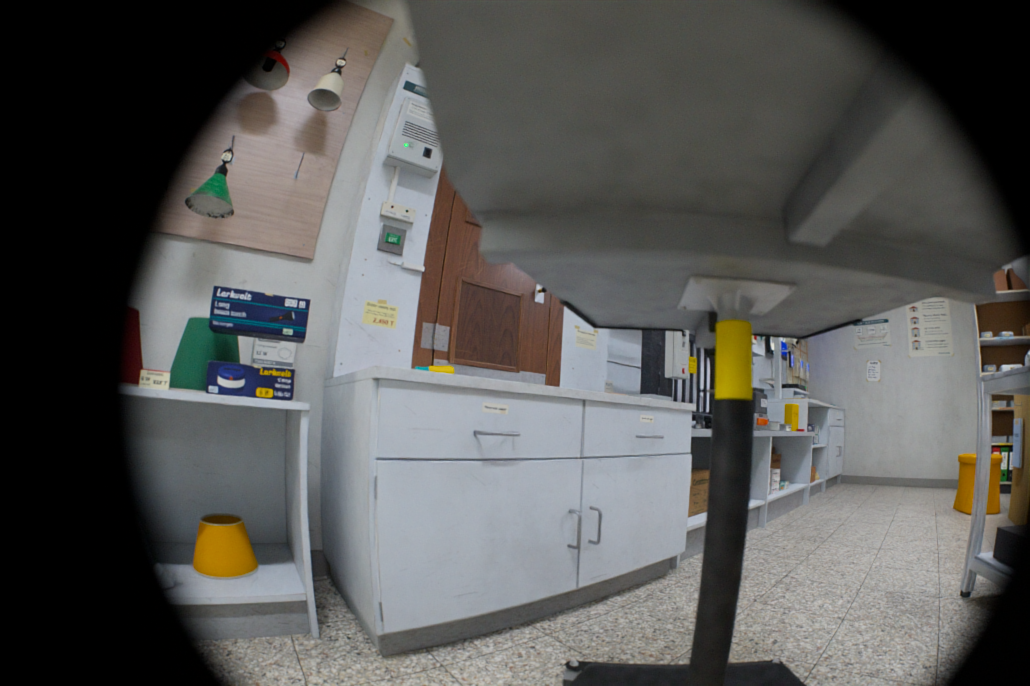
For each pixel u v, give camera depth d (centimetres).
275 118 97.4
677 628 102.5
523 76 17.1
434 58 15.3
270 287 105.1
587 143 23.0
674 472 142.3
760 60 14.5
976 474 96.4
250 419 100.1
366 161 121.4
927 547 148.9
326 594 100.2
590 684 55.8
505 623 99.3
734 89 16.9
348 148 119.4
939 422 324.5
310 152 108.5
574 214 32.4
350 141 119.6
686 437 148.9
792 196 26.0
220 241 90.8
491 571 90.9
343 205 120.6
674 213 31.1
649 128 21.1
